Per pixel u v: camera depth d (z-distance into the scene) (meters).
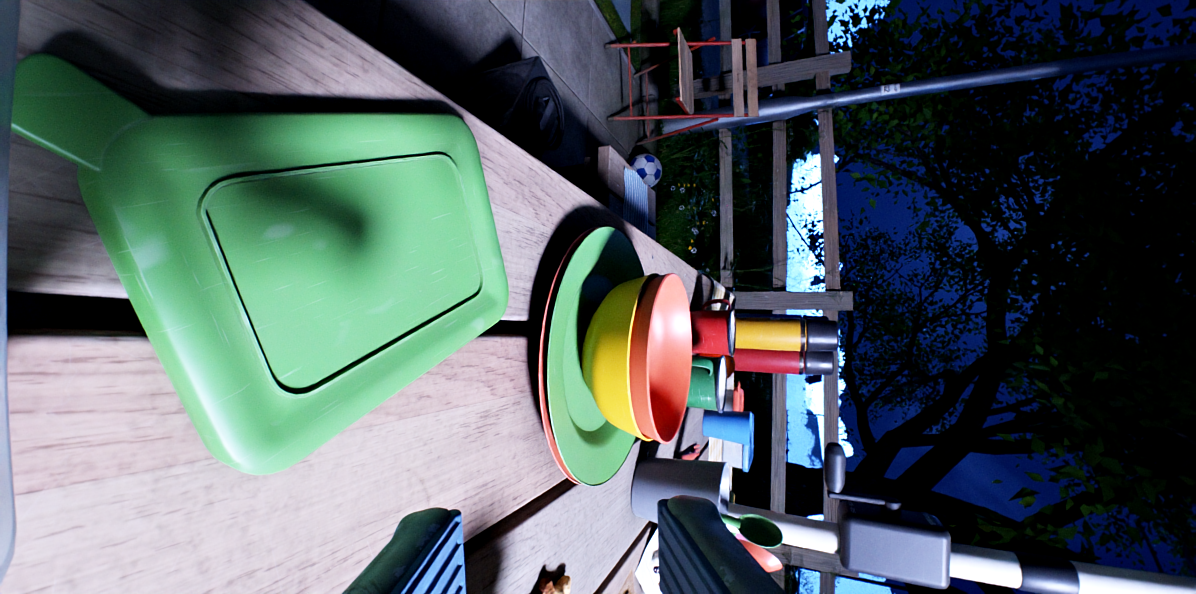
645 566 0.522
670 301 0.400
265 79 0.144
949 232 8.011
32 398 0.093
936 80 2.331
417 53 1.125
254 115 0.130
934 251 8.371
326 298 0.155
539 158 1.149
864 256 9.468
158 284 0.108
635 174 1.418
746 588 0.064
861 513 0.504
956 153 6.396
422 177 0.198
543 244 0.318
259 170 0.134
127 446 0.110
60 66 0.090
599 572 0.407
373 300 0.174
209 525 0.127
